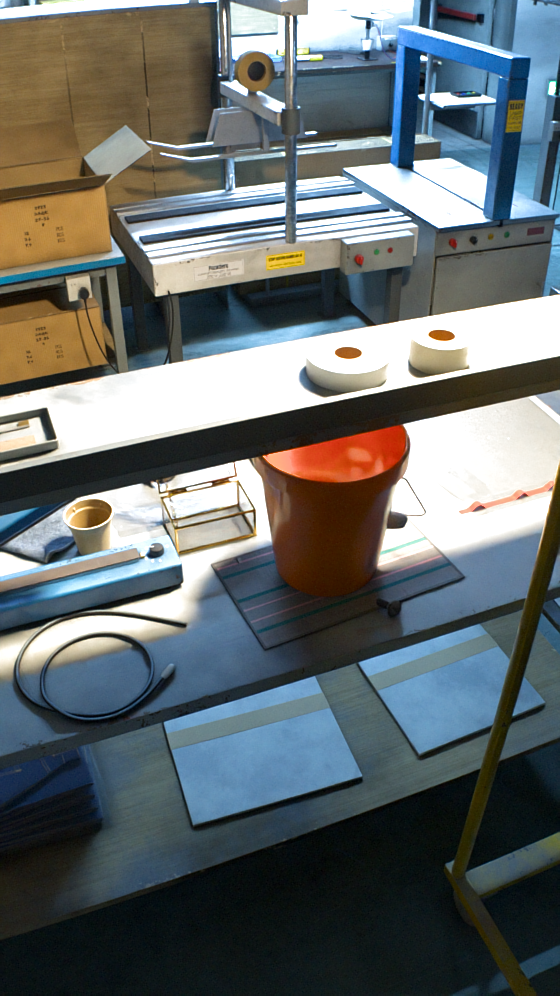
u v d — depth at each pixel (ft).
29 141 10.530
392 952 5.734
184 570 5.052
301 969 5.651
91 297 10.132
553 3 13.407
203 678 4.390
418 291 11.593
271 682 4.417
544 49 21.342
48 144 10.565
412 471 5.833
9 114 11.069
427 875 6.200
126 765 6.172
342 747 6.252
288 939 5.826
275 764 6.139
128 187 12.298
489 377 3.714
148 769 6.144
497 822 6.542
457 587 4.912
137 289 12.303
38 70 10.866
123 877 5.462
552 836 5.900
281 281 14.260
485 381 3.720
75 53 10.907
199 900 6.068
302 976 5.611
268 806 5.893
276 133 10.512
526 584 4.923
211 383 3.863
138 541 5.268
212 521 5.100
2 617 4.575
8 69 10.717
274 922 5.929
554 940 5.755
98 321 10.669
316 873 6.233
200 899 6.074
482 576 4.983
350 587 4.805
